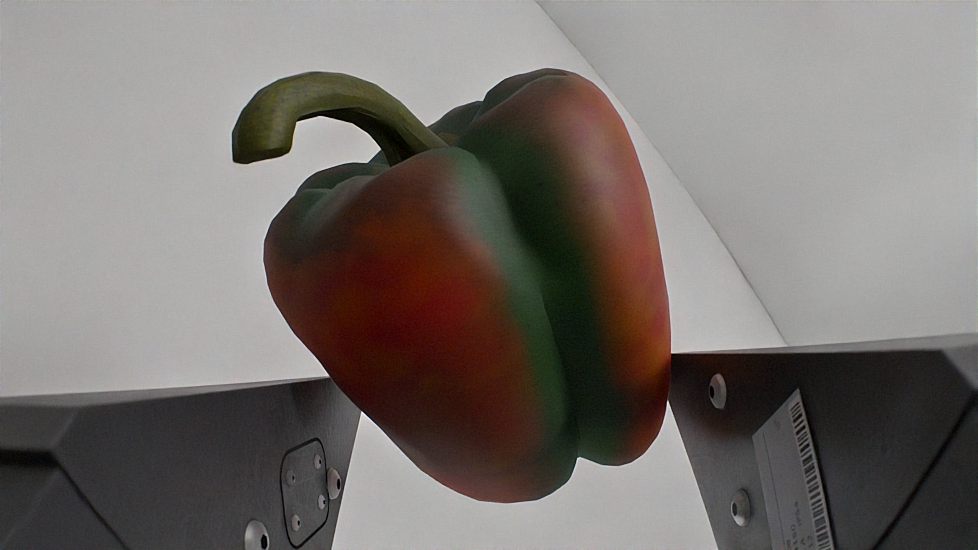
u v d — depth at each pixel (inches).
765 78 25.65
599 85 28.40
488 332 3.40
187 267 8.99
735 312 27.43
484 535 10.83
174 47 10.59
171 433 2.09
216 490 2.39
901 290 27.54
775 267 30.55
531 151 3.44
